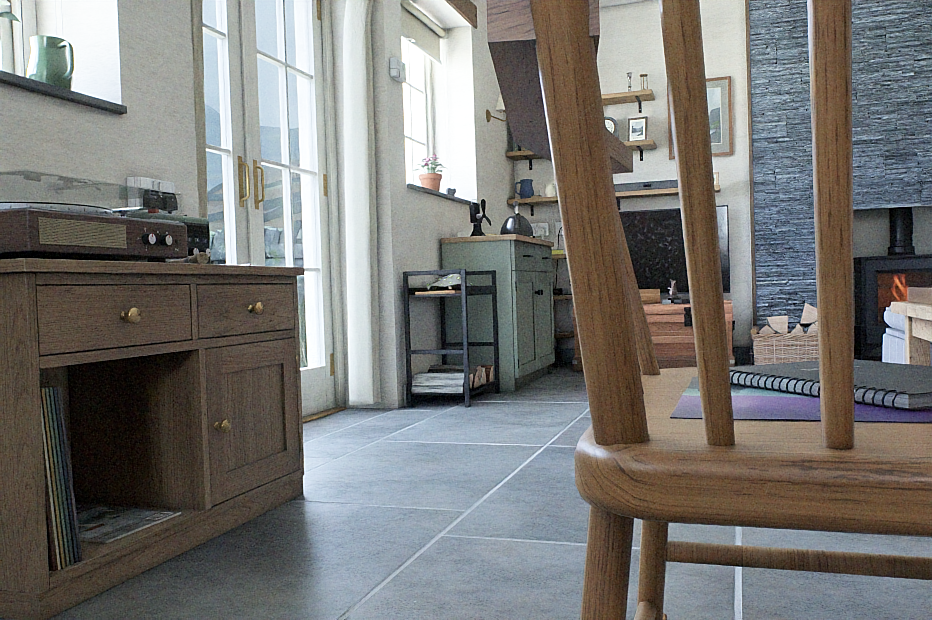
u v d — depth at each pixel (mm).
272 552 1695
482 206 4310
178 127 2314
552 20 403
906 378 613
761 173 5050
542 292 4601
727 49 5319
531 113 558
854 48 4861
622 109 5543
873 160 4848
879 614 1282
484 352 4238
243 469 1915
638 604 855
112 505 1845
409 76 4739
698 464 432
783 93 4995
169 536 1668
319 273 3679
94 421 1862
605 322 444
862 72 4854
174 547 1682
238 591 1476
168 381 1795
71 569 1419
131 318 1534
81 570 1440
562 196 433
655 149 5484
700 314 429
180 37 2332
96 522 1688
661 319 4925
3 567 1379
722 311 430
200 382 1769
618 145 784
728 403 445
